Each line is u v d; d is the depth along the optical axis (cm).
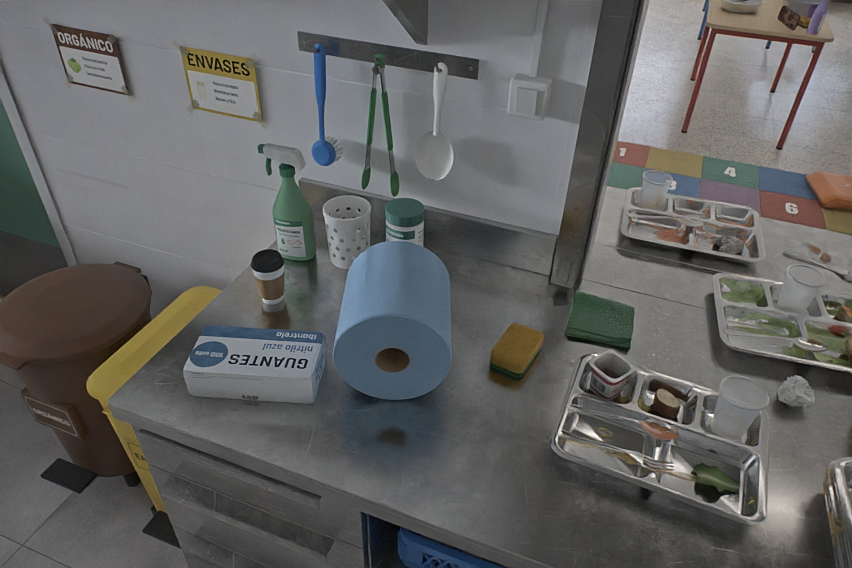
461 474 100.3
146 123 164.3
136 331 170.5
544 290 138.2
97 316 165.1
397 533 129.8
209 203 172.8
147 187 178.3
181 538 140.5
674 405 109.3
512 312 132.0
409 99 132.6
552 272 138.2
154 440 109.9
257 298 133.3
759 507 93.7
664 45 573.0
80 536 185.6
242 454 102.4
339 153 143.3
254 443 103.9
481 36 119.5
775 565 89.8
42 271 244.5
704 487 99.6
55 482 183.8
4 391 228.6
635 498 97.7
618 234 156.8
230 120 153.5
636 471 101.6
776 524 94.9
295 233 139.2
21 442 211.2
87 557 180.6
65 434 179.8
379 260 111.6
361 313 101.4
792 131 430.1
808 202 352.0
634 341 126.0
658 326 129.8
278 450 102.9
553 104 121.9
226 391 110.0
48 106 174.2
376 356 107.0
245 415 108.4
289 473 100.3
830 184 352.9
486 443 105.2
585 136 118.0
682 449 105.3
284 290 135.6
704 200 165.3
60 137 179.7
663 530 93.6
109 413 144.3
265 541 125.1
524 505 96.2
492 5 115.5
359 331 101.8
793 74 521.1
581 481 99.9
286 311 130.2
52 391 166.3
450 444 104.8
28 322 162.3
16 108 178.6
